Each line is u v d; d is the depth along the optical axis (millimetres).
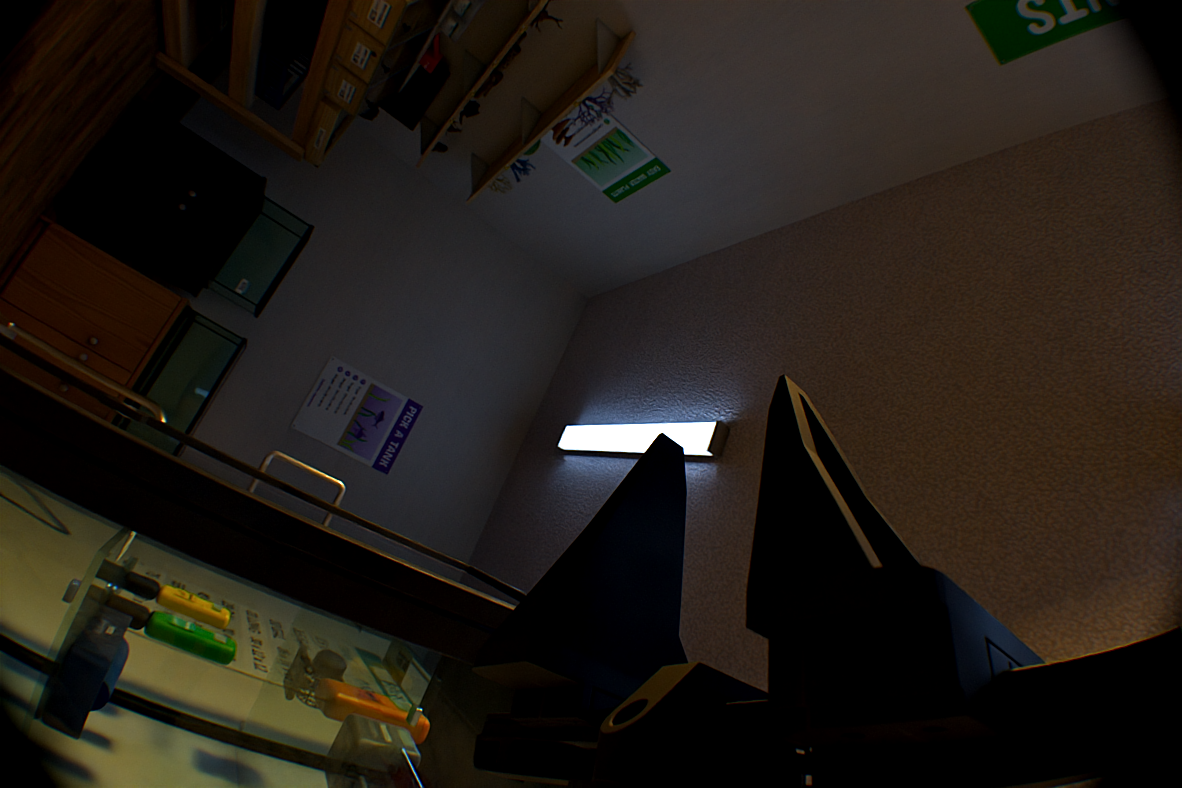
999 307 1628
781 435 126
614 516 156
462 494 3549
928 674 69
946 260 1871
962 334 1690
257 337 3015
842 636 81
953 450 1537
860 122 2060
